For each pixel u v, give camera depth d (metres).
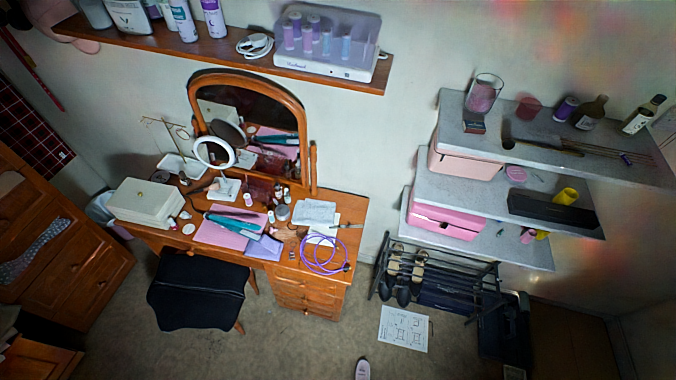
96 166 1.977
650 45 0.759
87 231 1.582
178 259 1.533
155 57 1.162
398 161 1.284
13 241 1.246
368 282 2.015
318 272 1.249
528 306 1.729
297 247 1.319
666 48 0.756
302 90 1.118
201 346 1.733
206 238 1.318
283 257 1.287
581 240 1.398
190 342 1.742
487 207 1.013
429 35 0.865
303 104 1.168
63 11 1.025
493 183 1.079
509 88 0.928
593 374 1.675
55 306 1.491
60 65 1.322
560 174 1.124
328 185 1.534
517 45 0.831
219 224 1.345
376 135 1.202
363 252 2.021
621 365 1.768
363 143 1.252
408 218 1.221
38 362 1.440
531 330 1.802
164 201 1.285
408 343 1.801
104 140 1.709
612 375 1.678
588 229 0.981
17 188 1.224
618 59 0.799
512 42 0.828
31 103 1.588
